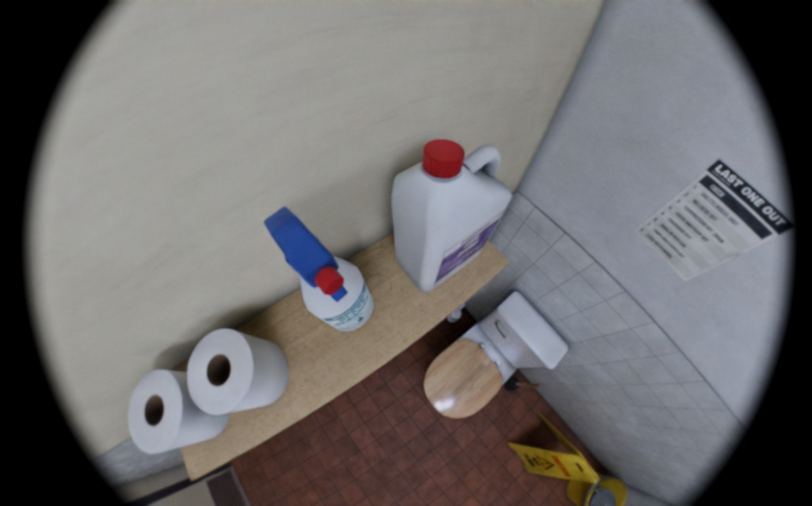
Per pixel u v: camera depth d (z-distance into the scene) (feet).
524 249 3.040
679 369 1.556
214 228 0.652
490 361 3.993
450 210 0.699
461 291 1.261
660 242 1.430
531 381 4.847
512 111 1.289
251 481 3.457
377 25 0.513
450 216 0.703
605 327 2.330
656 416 1.964
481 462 3.969
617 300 2.041
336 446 4.136
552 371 3.847
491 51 0.816
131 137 0.327
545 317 3.329
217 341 0.766
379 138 0.859
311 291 0.676
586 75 1.319
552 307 3.078
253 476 3.529
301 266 0.418
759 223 0.736
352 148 0.815
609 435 3.006
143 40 0.235
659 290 1.578
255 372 0.733
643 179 1.361
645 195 1.400
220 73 0.381
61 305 0.358
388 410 4.654
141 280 0.547
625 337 2.102
